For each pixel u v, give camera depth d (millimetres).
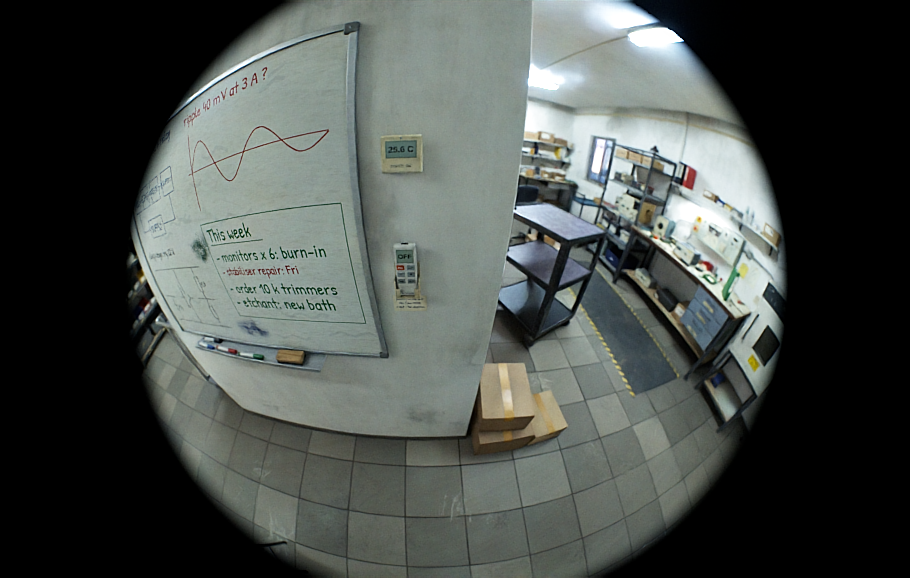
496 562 644
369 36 259
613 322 2275
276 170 382
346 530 734
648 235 2235
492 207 493
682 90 1066
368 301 606
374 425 1145
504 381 1199
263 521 571
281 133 338
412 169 418
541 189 5358
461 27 265
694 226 1817
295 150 366
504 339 2077
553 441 1296
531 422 1177
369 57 288
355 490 967
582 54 1374
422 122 380
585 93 2749
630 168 2970
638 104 2247
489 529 832
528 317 2041
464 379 874
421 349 748
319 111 330
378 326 654
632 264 2996
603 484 975
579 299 1968
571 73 2024
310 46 239
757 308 806
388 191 456
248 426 1100
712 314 1305
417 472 1125
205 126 260
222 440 912
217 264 486
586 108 3751
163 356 1192
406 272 545
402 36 269
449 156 424
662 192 2395
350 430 1211
